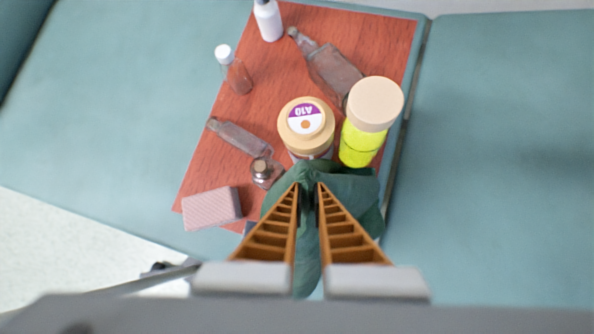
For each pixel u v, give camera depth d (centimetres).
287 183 20.3
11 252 121.7
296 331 5.5
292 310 6.0
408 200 44.2
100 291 53.8
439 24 51.7
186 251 48.2
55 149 57.1
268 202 34.1
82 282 113.7
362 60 52.2
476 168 42.1
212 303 6.2
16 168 57.3
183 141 53.4
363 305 6.1
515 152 40.9
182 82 56.9
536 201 38.2
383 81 29.2
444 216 41.7
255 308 6.1
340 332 5.4
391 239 43.3
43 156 57.1
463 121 44.9
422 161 45.3
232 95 54.2
